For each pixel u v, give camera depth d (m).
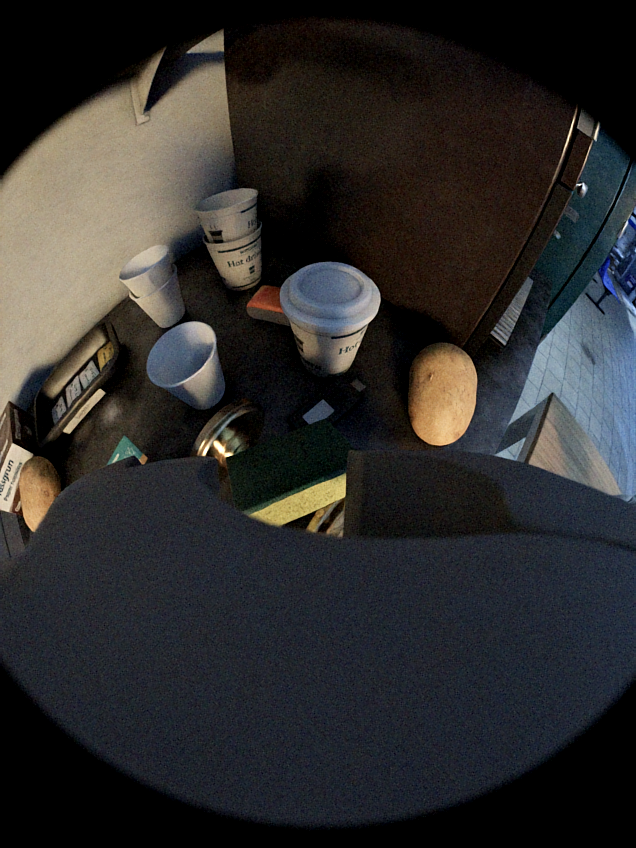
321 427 0.187
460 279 0.220
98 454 0.244
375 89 0.084
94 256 0.248
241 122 0.179
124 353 0.303
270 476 0.153
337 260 0.326
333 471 0.147
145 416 0.266
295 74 0.085
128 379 0.286
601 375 1.504
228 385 0.282
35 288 0.178
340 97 0.107
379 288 0.314
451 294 0.242
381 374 0.291
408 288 0.281
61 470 0.231
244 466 0.165
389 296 0.313
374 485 0.072
